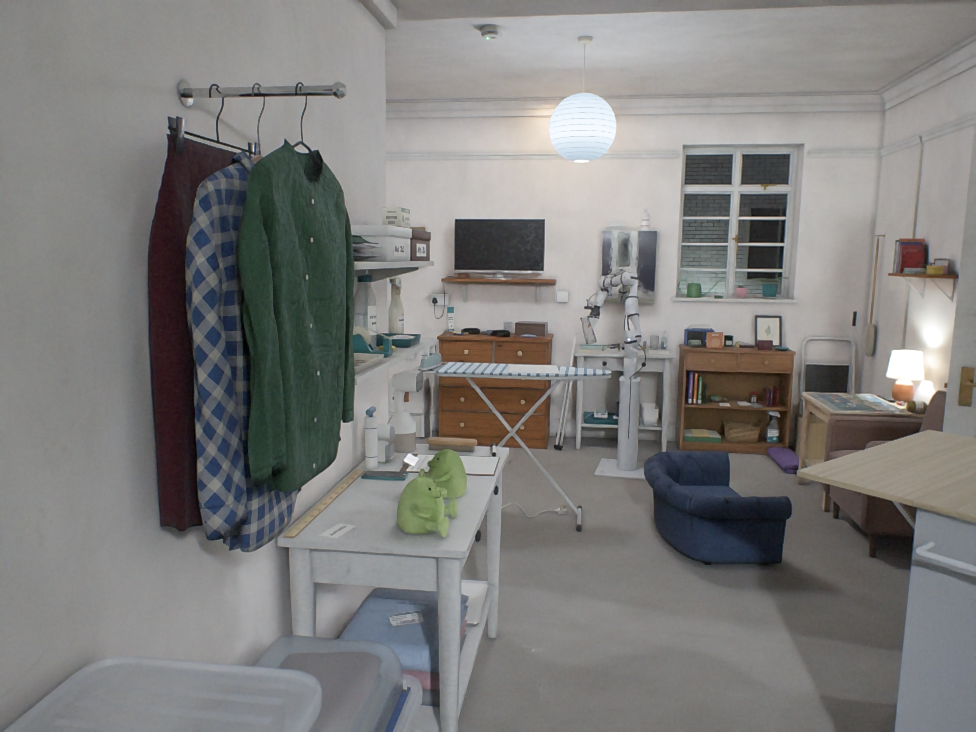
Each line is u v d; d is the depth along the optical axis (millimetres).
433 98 5670
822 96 5352
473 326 6010
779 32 3928
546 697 2446
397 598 2341
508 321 5964
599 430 5971
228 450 1246
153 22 1286
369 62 2523
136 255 1258
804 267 5591
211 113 1491
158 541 1350
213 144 1503
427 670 2022
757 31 3915
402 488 2275
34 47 1016
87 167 1130
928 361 4555
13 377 996
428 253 2626
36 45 1019
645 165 5644
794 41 4087
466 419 5667
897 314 5032
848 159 5440
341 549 1841
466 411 5678
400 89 5375
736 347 5604
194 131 1429
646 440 5917
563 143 4044
